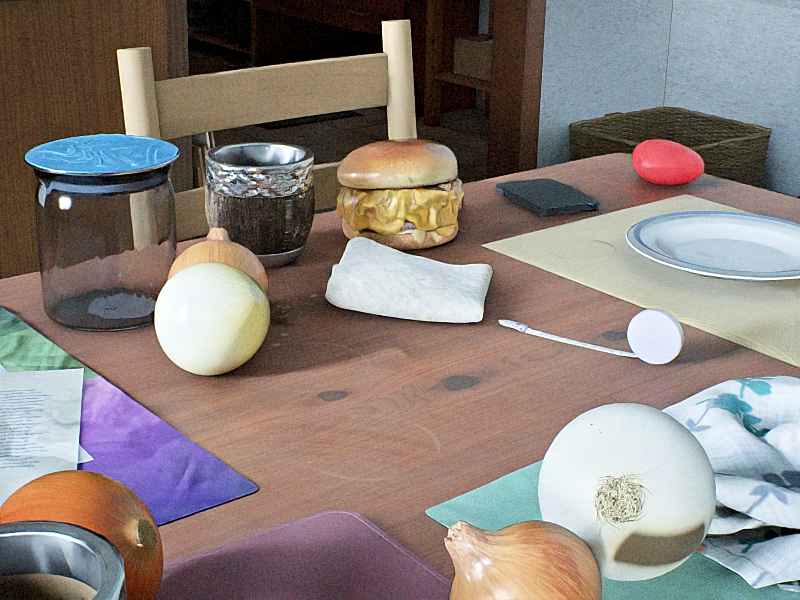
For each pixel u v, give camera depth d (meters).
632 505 0.606
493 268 1.096
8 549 0.512
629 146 3.601
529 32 3.641
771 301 1.027
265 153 1.118
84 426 0.800
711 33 3.915
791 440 0.752
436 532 0.694
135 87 1.287
